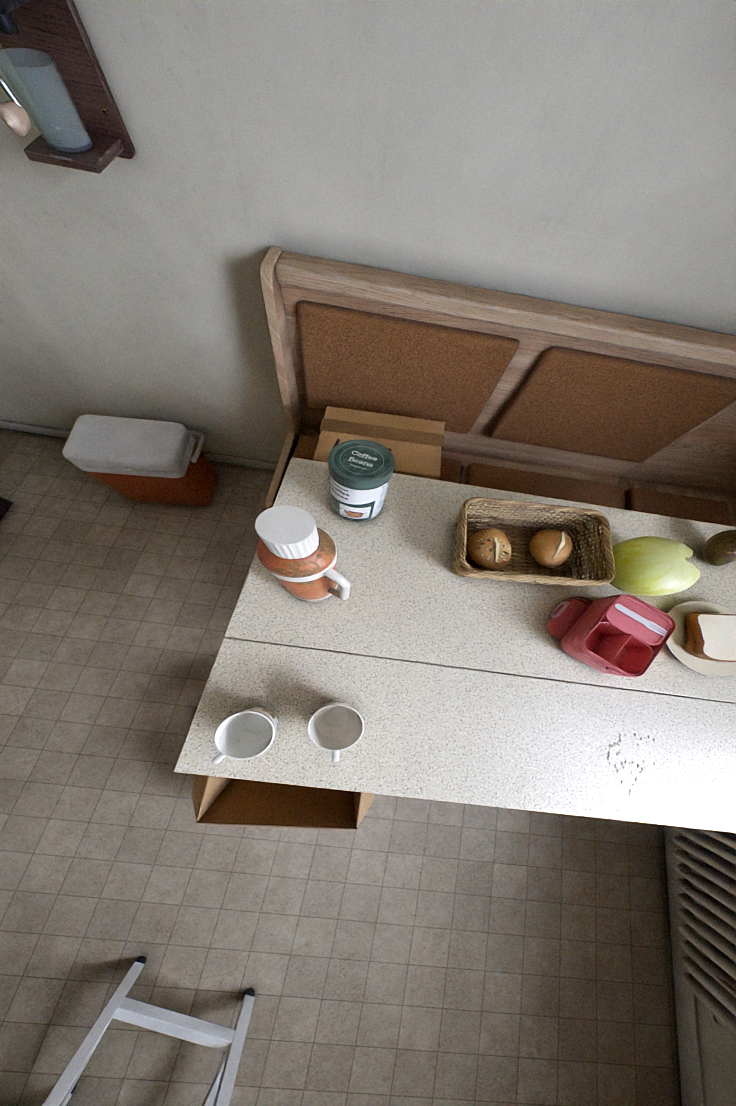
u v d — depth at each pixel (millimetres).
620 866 1116
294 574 347
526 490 1024
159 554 1313
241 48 423
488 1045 944
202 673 1188
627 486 1119
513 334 691
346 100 453
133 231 640
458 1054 932
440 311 652
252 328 812
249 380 981
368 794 896
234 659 517
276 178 540
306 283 632
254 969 949
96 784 1054
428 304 642
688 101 419
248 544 1362
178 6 400
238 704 498
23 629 1180
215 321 806
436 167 504
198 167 539
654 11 366
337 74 433
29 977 902
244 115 478
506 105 440
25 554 1265
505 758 508
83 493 1366
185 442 1141
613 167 482
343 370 810
